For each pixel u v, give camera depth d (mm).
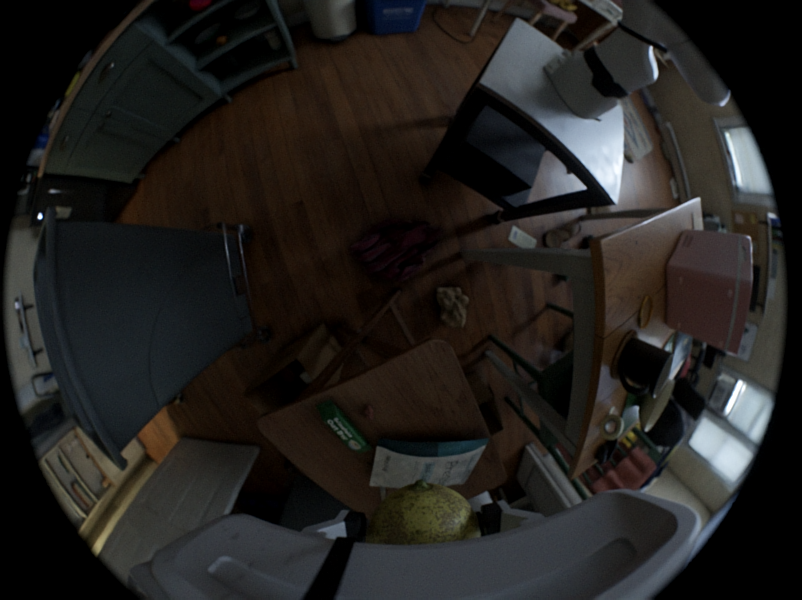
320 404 309
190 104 494
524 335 1060
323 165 830
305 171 828
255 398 678
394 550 53
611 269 227
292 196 847
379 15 504
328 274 929
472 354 1055
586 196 382
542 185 904
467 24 641
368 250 853
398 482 321
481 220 926
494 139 560
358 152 829
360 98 767
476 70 746
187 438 1062
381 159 844
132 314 256
